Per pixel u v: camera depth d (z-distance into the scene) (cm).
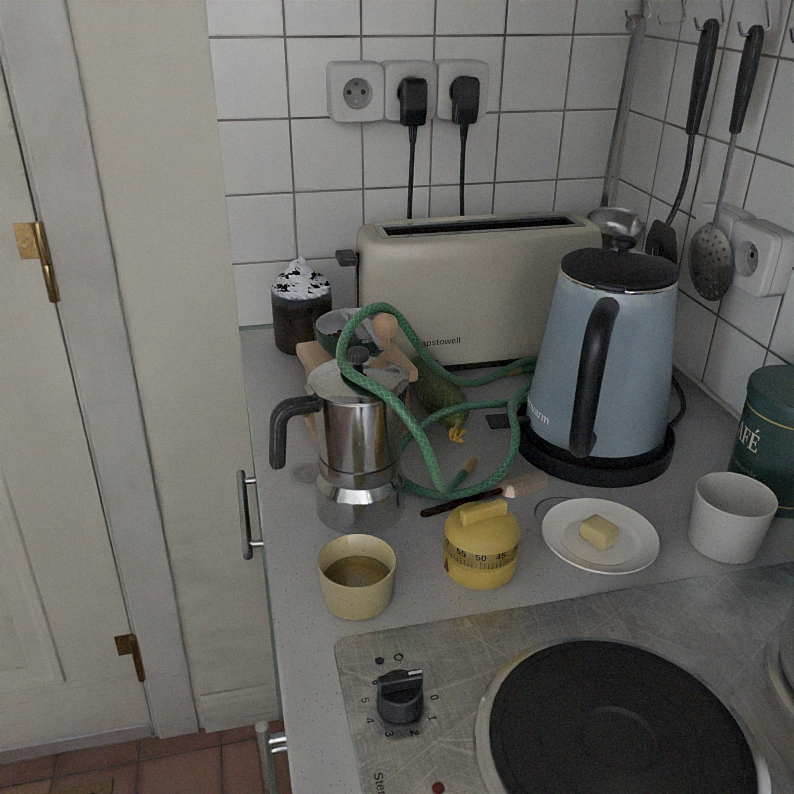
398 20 99.7
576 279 75.3
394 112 101.4
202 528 133.1
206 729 155.9
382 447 69.4
